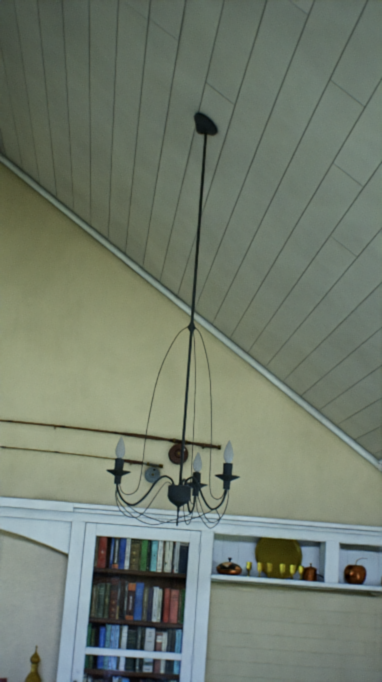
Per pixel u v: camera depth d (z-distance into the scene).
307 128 3.358
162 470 5.856
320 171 3.540
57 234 6.117
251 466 5.910
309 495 5.904
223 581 5.733
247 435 5.949
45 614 5.595
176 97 3.853
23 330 5.964
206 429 5.934
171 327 6.053
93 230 6.106
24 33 4.369
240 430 5.952
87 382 5.930
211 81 3.555
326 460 5.960
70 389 5.911
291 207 3.944
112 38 3.817
